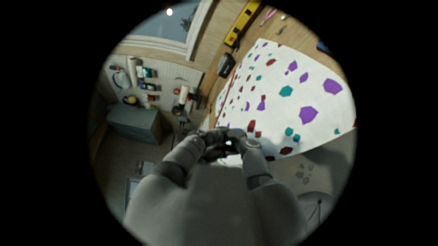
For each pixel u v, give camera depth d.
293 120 0.101
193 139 0.083
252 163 0.073
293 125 0.103
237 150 0.135
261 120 0.159
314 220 0.231
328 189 0.306
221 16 0.214
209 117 0.530
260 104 0.170
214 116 0.443
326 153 0.409
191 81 0.572
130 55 0.273
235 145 0.131
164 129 1.237
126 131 0.693
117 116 0.524
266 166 0.068
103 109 0.532
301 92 0.089
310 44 0.059
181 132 1.360
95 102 0.378
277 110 0.128
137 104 0.618
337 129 0.058
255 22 0.205
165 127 1.185
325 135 0.074
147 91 0.567
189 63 0.460
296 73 0.095
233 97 0.289
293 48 0.091
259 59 0.183
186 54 0.399
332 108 0.054
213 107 0.494
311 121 0.081
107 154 0.624
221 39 0.336
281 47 0.115
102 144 0.608
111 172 0.579
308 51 0.067
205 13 0.183
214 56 0.428
